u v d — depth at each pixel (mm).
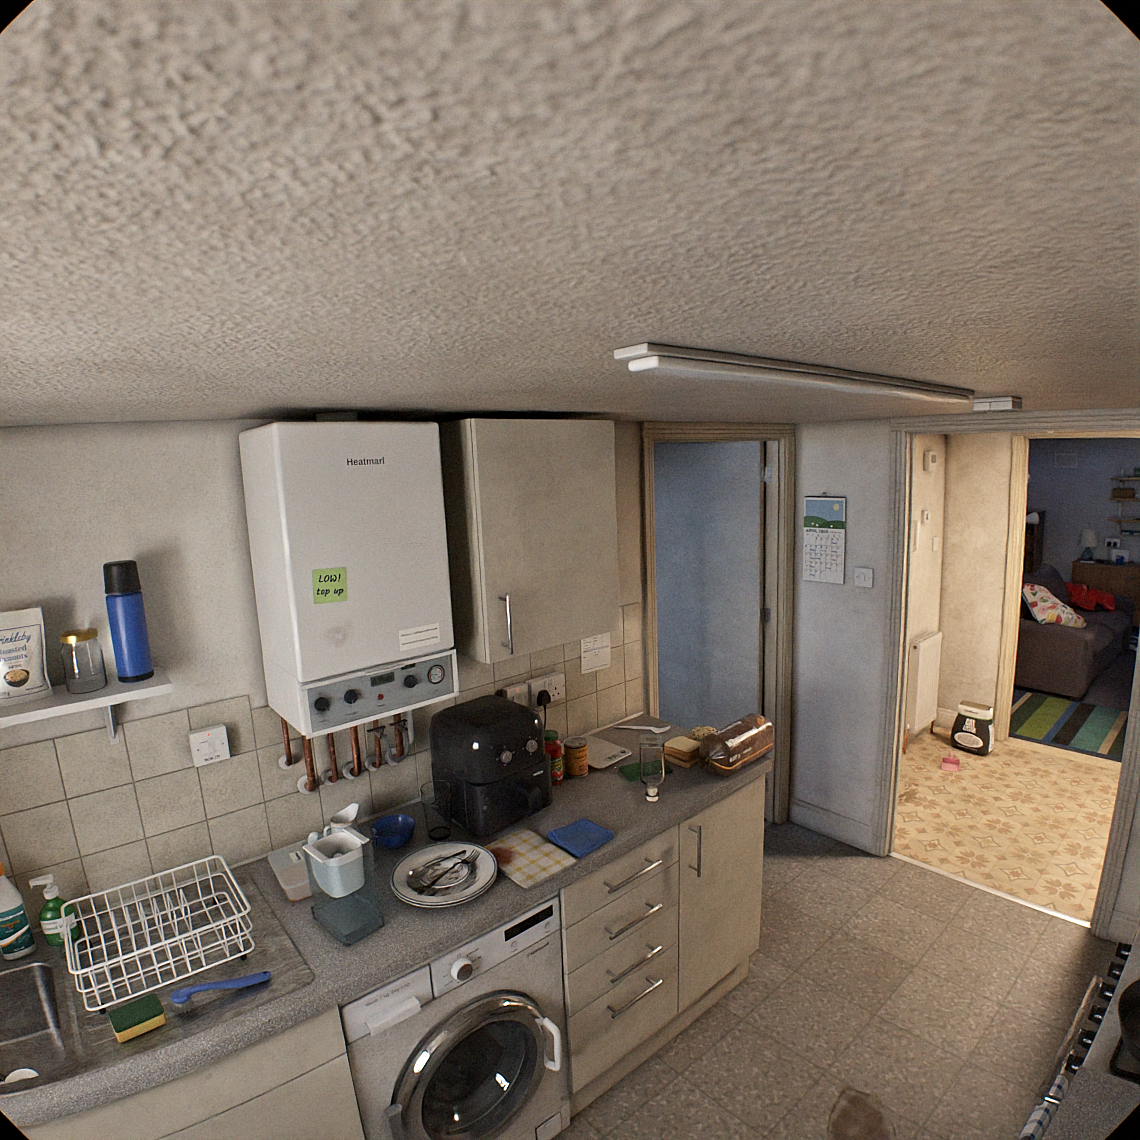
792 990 2303
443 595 1668
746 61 226
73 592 1398
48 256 367
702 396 1582
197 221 348
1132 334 756
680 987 2048
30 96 199
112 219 328
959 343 868
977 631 4268
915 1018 2107
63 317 510
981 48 206
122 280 436
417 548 1609
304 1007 1210
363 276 486
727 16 199
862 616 3032
